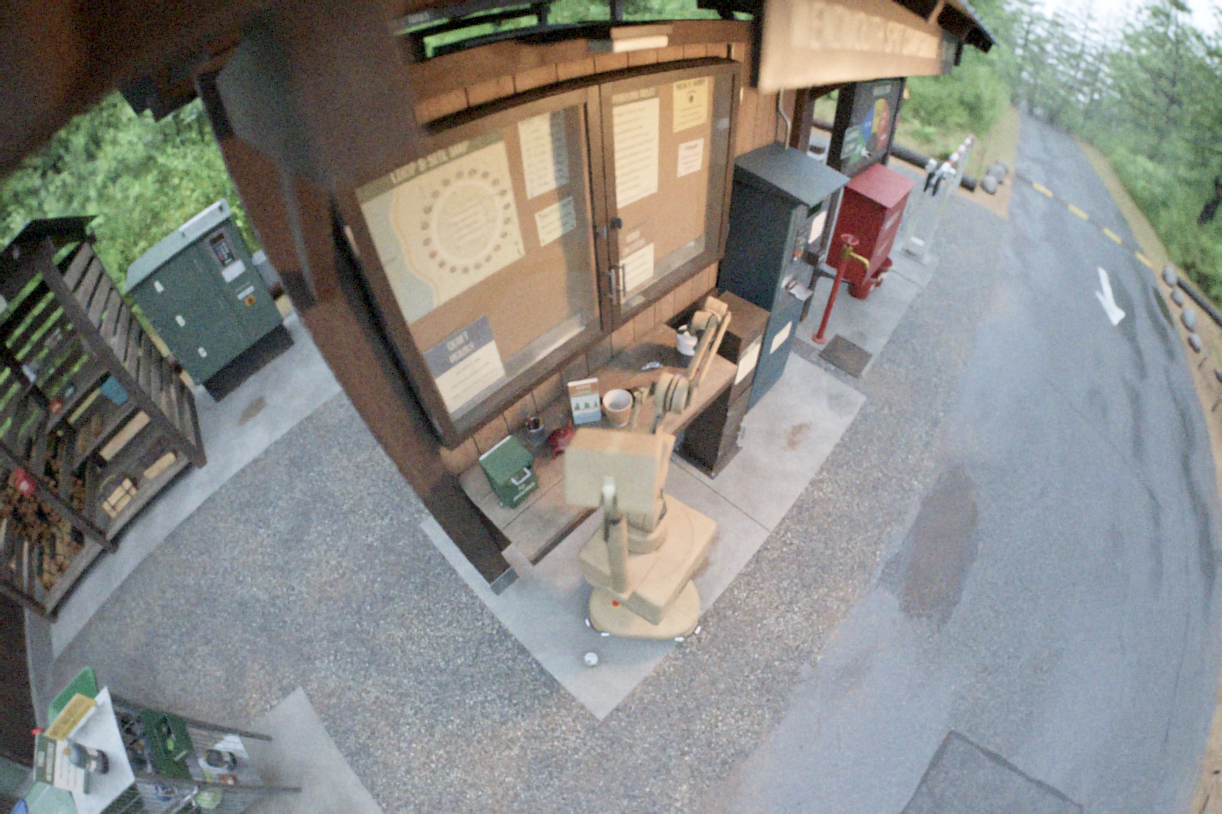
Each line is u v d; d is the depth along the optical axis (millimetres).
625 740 1759
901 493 2464
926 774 1454
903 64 668
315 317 855
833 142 2328
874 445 2693
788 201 1678
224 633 1968
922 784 1425
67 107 65
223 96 423
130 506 2328
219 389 3142
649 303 1739
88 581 1993
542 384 1689
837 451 2682
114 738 651
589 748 1739
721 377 1847
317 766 1570
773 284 2004
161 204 3683
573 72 1013
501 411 1444
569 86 974
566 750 1733
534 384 1496
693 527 1531
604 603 1932
